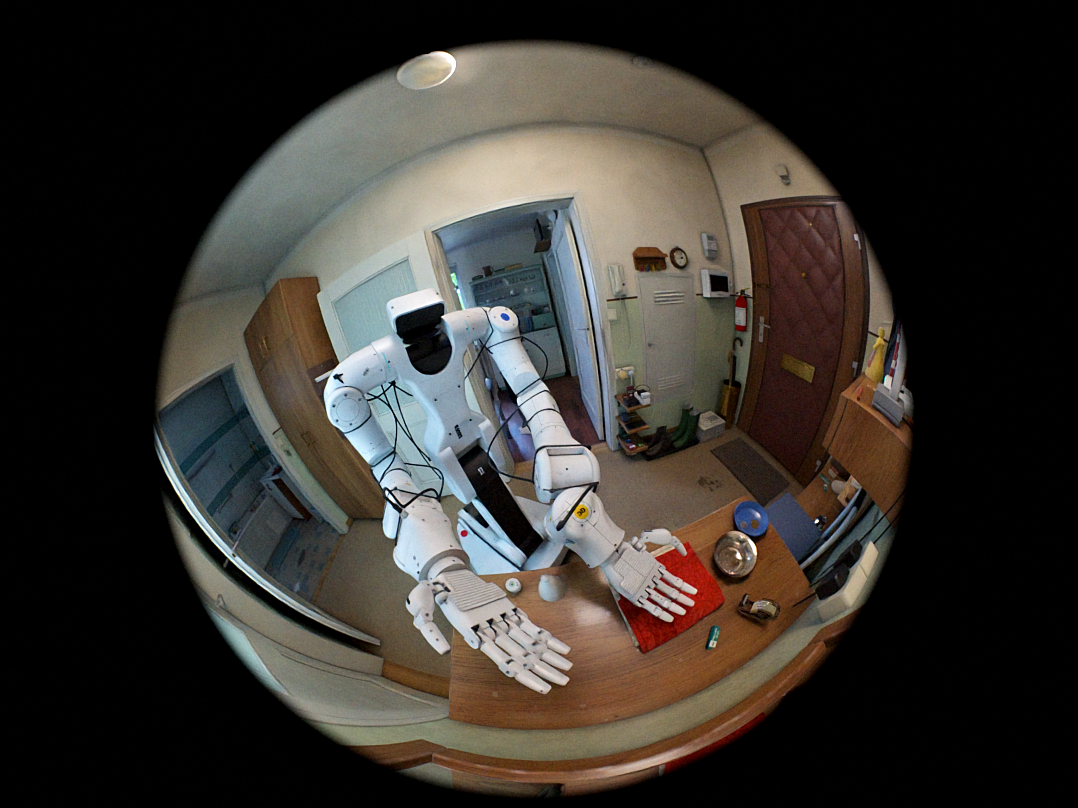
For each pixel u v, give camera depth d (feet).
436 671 1.830
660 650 0.656
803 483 2.466
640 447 5.145
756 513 1.084
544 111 1.303
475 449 2.285
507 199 2.854
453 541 0.802
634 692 0.466
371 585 3.424
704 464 4.551
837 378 1.353
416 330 1.426
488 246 9.420
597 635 0.881
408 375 1.399
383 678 1.377
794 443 2.815
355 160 1.121
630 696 0.450
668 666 0.540
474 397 4.669
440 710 0.466
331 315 3.154
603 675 0.629
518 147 2.136
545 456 1.089
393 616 2.779
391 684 1.240
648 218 3.042
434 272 3.332
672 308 4.110
